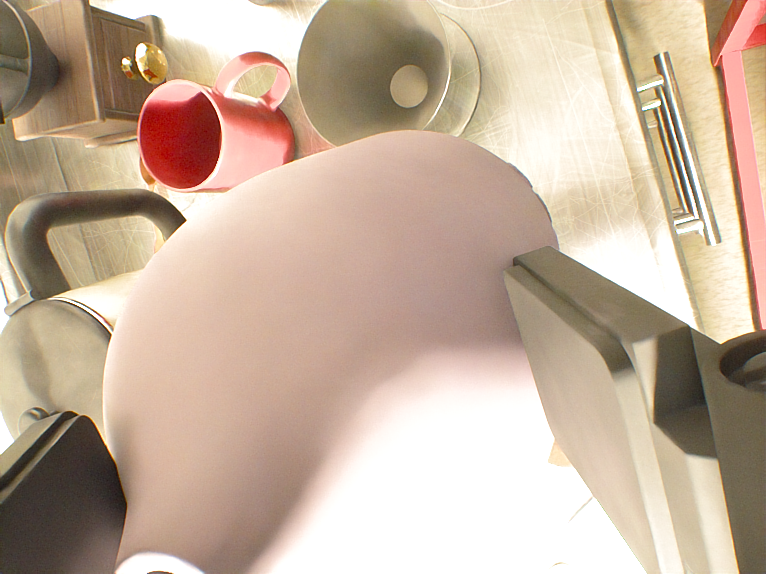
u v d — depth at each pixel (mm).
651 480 58
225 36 534
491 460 90
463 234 101
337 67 444
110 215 455
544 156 443
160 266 99
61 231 616
